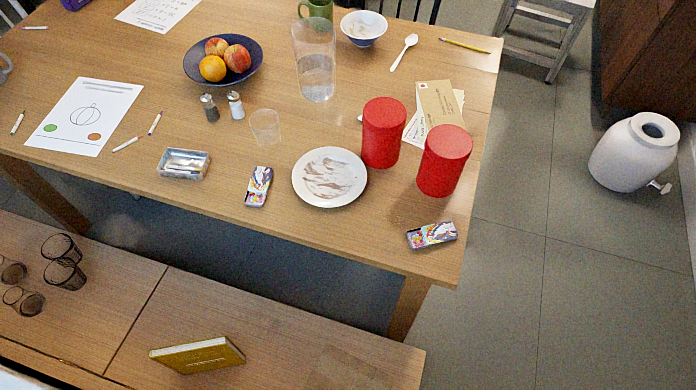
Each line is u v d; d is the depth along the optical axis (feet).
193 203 3.291
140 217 6.064
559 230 5.924
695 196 5.926
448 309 5.302
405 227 3.166
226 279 5.534
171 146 3.615
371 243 3.093
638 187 6.077
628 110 7.216
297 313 3.795
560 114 7.169
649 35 5.593
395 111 3.124
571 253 5.726
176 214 6.090
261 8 4.734
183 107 3.874
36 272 4.023
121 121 3.779
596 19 8.656
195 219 6.042
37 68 4.181
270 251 5.757
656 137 6.148
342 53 4.294
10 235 4.246
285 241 5.841
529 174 6.468
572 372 4.884
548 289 5.443
